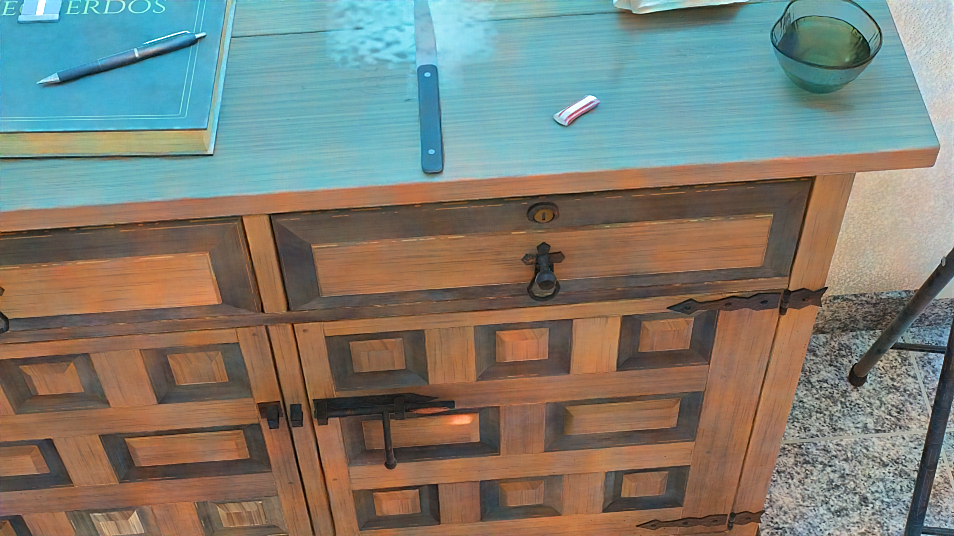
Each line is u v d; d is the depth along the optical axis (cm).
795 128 116.2
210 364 135.4
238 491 153.9
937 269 147.3
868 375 194.0
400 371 139.6
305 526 161.0
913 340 197.3
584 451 152.5
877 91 118.6
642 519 165.3
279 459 149.4
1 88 116.5
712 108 117.8
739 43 122.5
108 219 114.4
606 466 155.3
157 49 117.8
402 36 123.9
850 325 197.0
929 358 195.5
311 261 122.9
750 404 147.5
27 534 159.1
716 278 129.7
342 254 121.9
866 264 188.4
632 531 167.5
